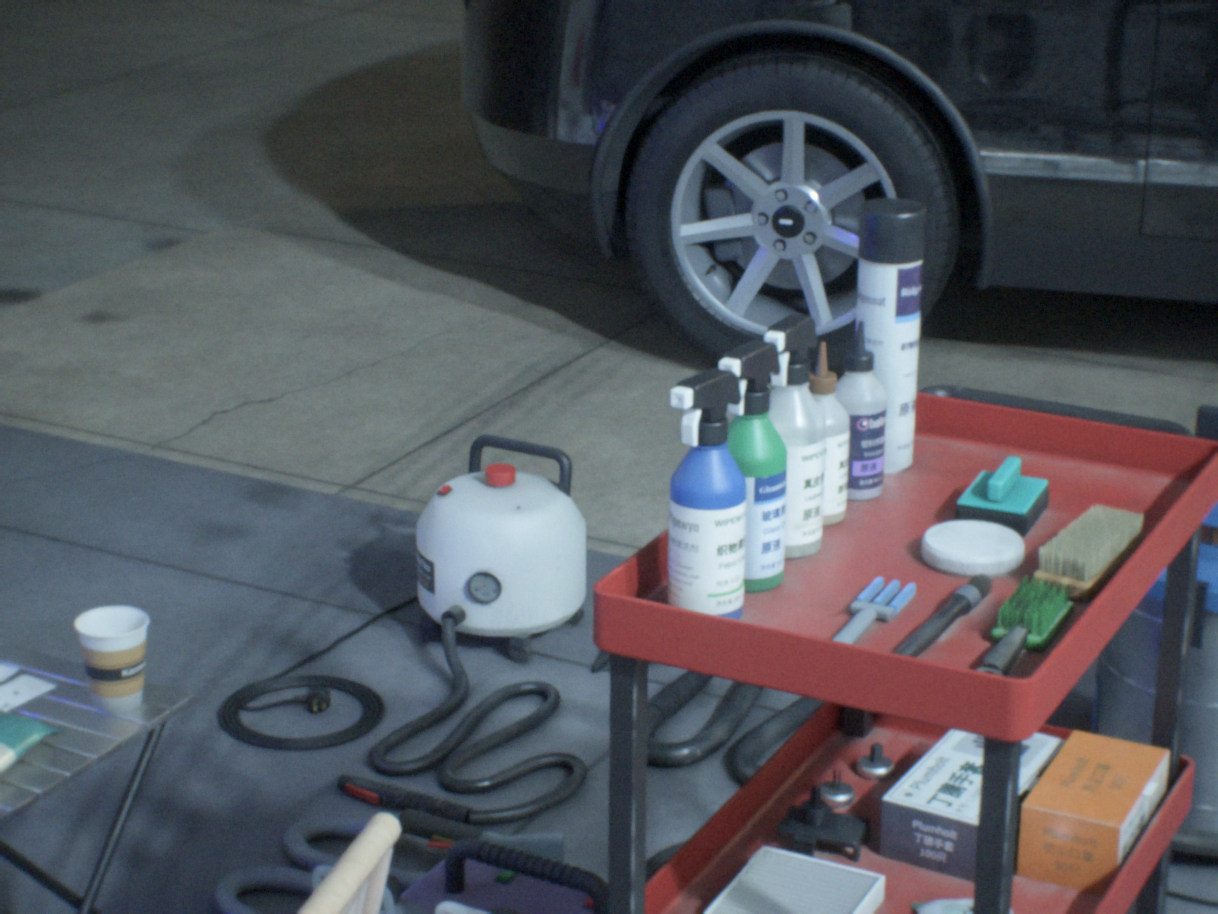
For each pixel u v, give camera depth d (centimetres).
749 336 555.9
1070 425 269.7
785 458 234.3
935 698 212.2
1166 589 266.3
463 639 430.9
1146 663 350.6
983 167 530.3
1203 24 508.9
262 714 403.3
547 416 538.7
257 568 459.5
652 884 249.6
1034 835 258.1
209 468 507.9
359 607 443.3
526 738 395.9
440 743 394.1
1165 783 270.5
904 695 213.5
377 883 205.1
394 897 270.9
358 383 558.6
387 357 576.1
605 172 554.6
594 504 490.6
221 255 655.3
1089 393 555.3
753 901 250.3
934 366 572.4
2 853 293.6
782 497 235.1
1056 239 534.0
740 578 229.0
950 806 260.3
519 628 418.8
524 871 286.2
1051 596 229.6
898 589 236.9
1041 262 539.1
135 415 537.7
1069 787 261.2
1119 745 270.3
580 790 379.8
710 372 224.3
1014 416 272.4
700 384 220.7
